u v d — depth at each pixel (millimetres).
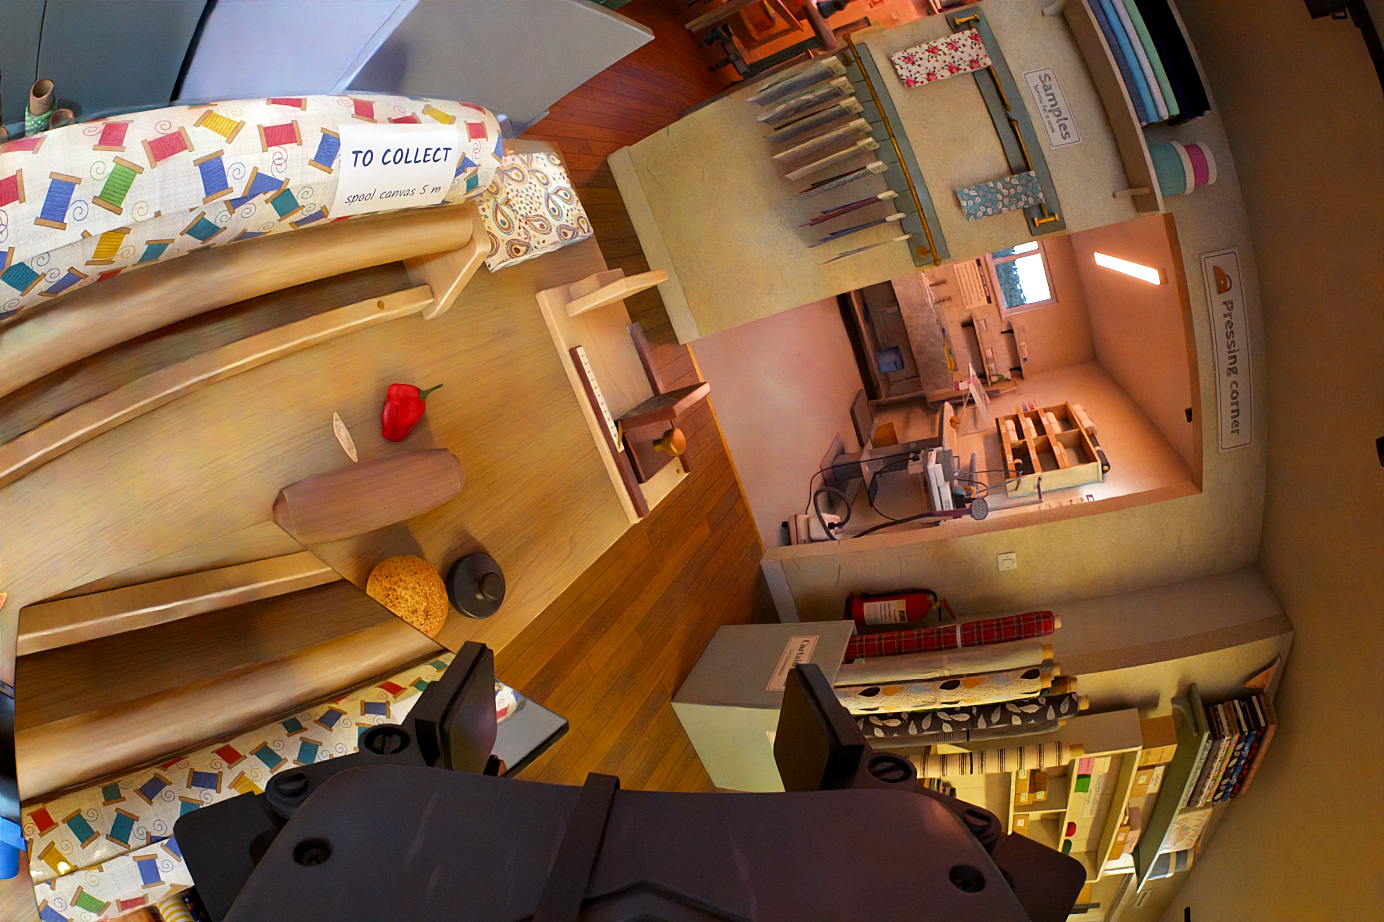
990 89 1422
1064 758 1370
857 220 1885
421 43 384
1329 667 792
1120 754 1554
